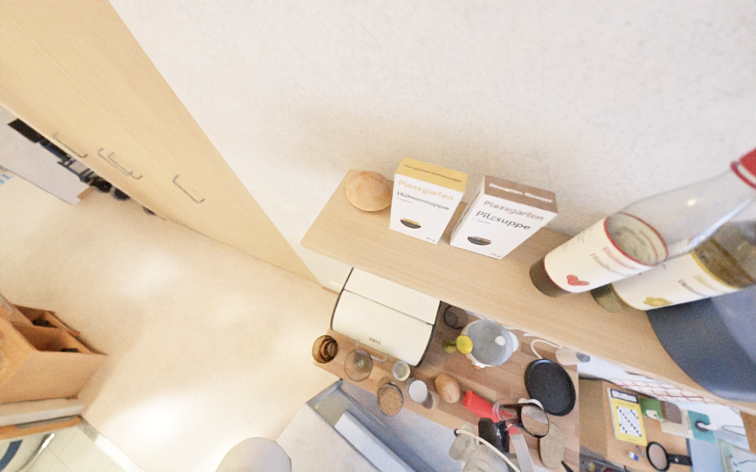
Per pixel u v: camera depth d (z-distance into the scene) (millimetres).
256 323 1607
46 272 1780
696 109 169
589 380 1017
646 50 156
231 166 609
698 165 201
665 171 220
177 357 1472
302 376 1435
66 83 560
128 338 1524
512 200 221
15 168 1719
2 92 847
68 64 475
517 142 264
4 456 998
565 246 249
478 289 299
